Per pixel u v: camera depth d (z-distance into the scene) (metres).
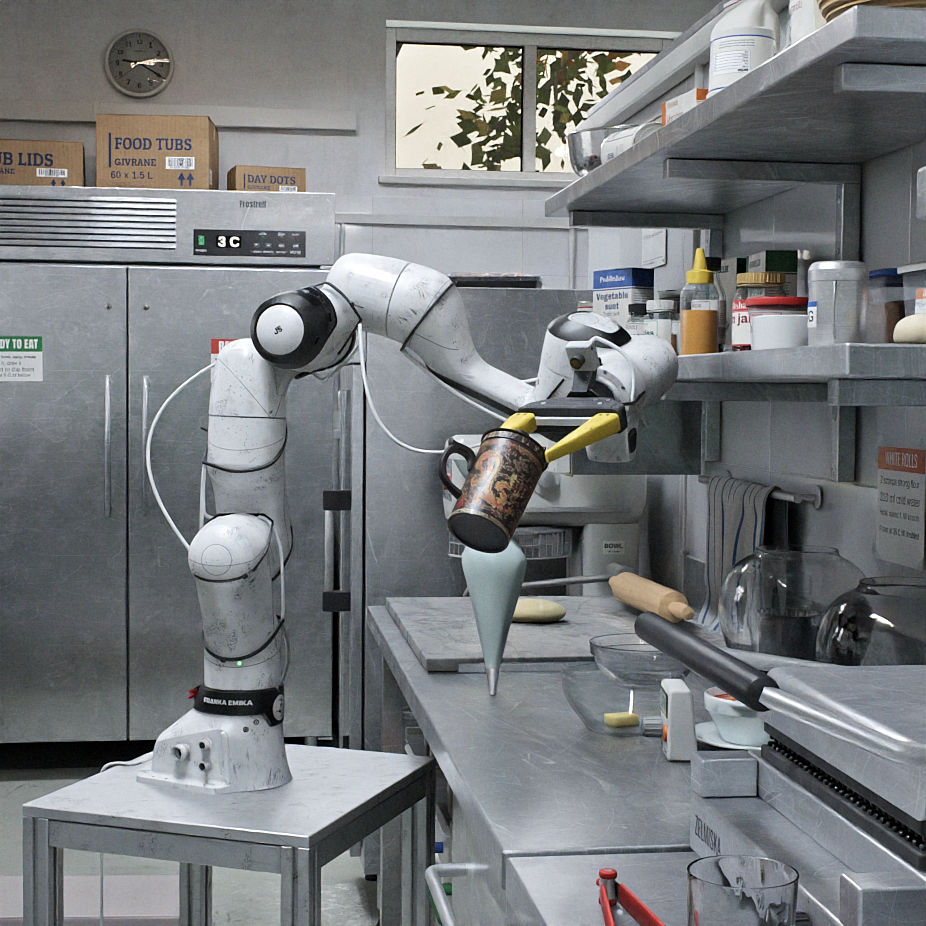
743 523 2.848
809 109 1.994
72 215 5.324
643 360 2.083
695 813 1.486
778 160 2.434
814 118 2.059
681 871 1.483
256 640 2.239
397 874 3.271
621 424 1.945
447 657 2.528
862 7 1.597
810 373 1.717
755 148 2.316
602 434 1.912
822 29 1.683
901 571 2.316
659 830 1.621
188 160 5.666
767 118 2.062
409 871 2.429
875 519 2.412
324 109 6.214
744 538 2.840
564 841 1.578
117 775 2.316
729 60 2.174
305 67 6.196
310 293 2.168
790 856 1.288
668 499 3.597
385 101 6.245
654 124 2.831
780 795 1.414
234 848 2.048
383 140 6.251
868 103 1.949
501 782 1.814
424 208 6.282
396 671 2.639
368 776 2.323
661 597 2.827
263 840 2.031
